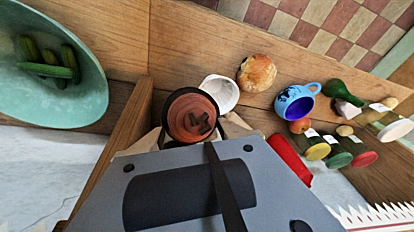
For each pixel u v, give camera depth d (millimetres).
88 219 61
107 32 300
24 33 280
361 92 508
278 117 533
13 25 264
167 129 154
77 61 315
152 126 479
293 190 64
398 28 1183
